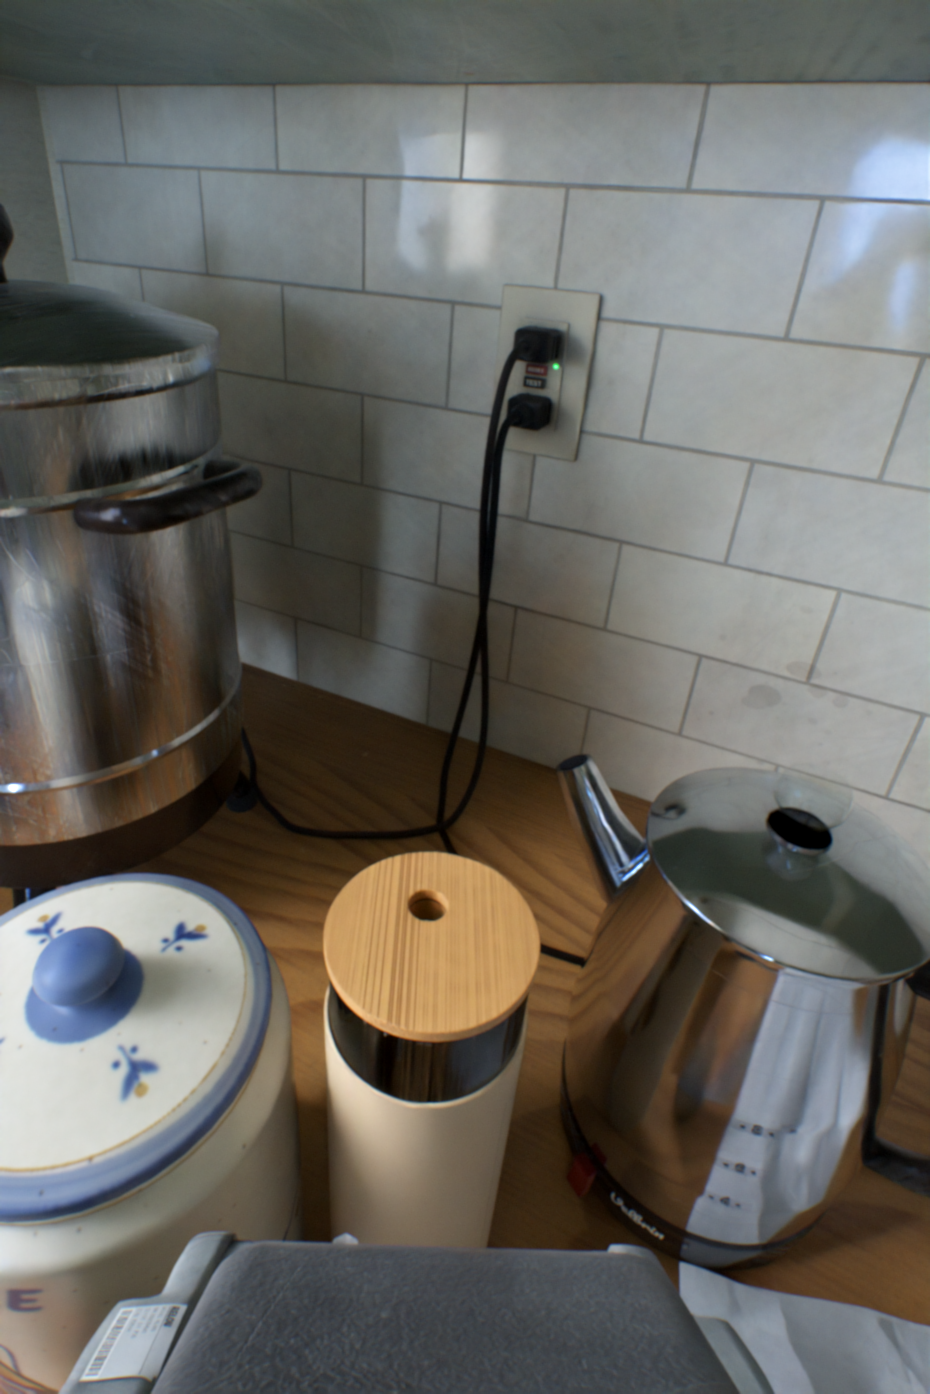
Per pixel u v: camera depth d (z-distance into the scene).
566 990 0.491
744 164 0.437
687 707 0.601
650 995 0.316
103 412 0.345
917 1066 0.459
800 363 0.467
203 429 0.409
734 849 0.303
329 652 0.751
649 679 0.606
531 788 0.664
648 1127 0.327
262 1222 0.271
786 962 0.271
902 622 0.504
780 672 0.555
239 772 0.606
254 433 0.678
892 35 0.305
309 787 0.648
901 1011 0.289
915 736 0.531
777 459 0.496
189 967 0.267
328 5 0.315
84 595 0.374
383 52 0.402
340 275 0.577
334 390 0.622
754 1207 0.318
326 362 0.615
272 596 0.754
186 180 0.601
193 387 0.392
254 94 0.548
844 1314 0.347
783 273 0.451
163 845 0.479
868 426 0.465
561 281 0.509
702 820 0.319
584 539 0.580
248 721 0.726
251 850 0.582
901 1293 0.360
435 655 0.693
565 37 0.344
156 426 0.371
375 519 0.659
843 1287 0.360
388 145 0.521
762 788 0.337
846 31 0.304
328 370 0.617
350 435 0.634
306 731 0.717
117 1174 0.215
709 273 0.468
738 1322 0.343
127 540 0.378
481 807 0.639
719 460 0.512
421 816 0.625
